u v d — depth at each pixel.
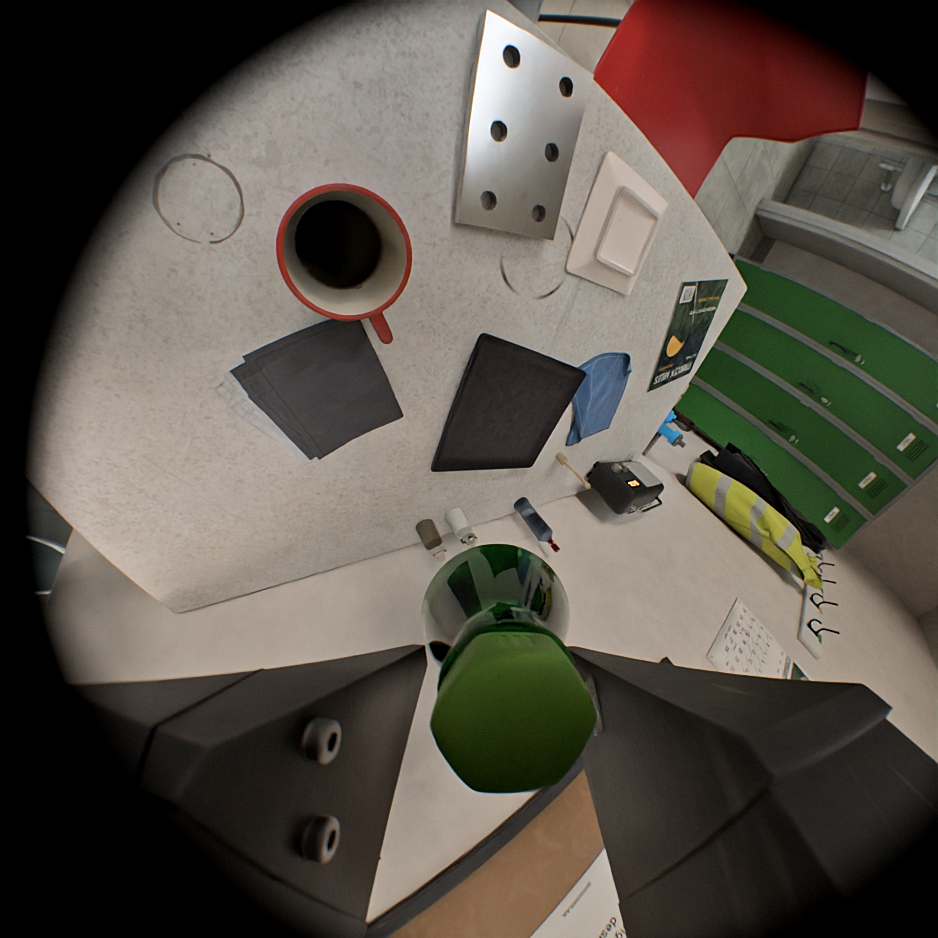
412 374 0.304
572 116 0.176
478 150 0.169
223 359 0.170
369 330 0.241
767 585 0.886
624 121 0.204
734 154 0.949
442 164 0.172
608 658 0.074
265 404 0.213
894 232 0.990
